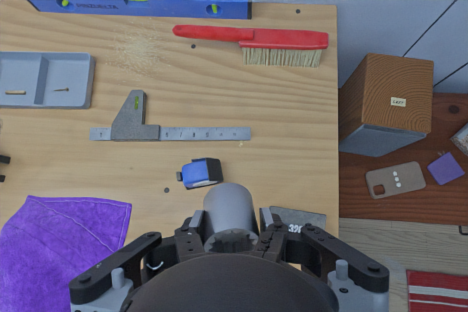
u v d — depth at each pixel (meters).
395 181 0.796
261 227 0.200
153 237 0.164
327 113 0.557
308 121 0.555
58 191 0.542
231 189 0.220
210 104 0.567
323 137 0.549
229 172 0.541
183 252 0.133
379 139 0.656
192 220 0.192
